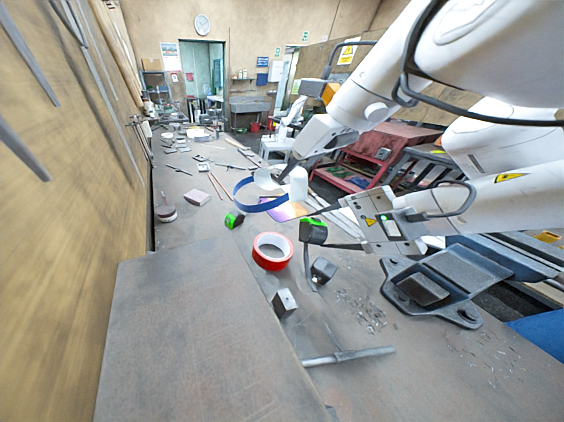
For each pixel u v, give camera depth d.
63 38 0.244
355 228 0.586
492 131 0.190
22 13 0.167
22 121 0.132
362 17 4.059
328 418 0.121
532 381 0.292
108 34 0.352
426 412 0.266
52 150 0.157
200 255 0.235
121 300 0.188
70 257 0.144
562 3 0.078
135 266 0.222
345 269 0.467
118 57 0.378
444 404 0.273
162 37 3.163
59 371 0.108
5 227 0.099
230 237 0.262
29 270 0.106
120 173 0.341
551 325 0.763
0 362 0.081
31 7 0.185
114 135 0.370
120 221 0.274
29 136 0.134
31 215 0.118
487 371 0.303
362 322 0.365
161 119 2.124
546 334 0.766
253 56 3.835
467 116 0.125
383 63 0.171
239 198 0.752
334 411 0.223
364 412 0.267
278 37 3.761
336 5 3.735
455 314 0.363
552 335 0.750
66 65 0.231
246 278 0.207
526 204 0.169
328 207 0.357
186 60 6.586
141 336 0.161
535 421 0.258
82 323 0.138
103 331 0.161
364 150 1.648
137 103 0.442
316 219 0.385
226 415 0.123
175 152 1.244
